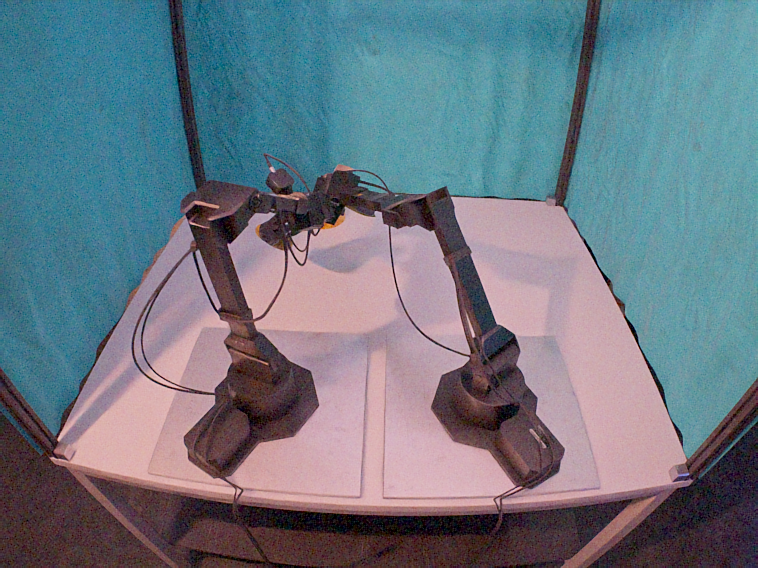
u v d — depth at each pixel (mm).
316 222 821
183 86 1303
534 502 711
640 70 950
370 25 1219
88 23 794
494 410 776
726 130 661
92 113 870
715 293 723
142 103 1104
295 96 1364
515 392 791
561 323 1068
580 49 1216
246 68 1300
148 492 1485
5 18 589
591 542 1008
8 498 1370
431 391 897
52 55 698
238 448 759
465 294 756
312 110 1401
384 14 1198
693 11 715
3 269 631
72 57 761
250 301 1122
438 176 1531
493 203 1538
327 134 1442
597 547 969
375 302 1125
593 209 1306
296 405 854
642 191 1017
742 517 1344
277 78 1335
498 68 1287
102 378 902
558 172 1496
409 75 1325
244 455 761
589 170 1325
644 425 819
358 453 784
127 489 1481
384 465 765
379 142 1458
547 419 836
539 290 1168
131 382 900
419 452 786
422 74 1317
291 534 1200
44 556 1223
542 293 1158
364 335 1020
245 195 592
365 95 1360
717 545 1272
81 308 907
